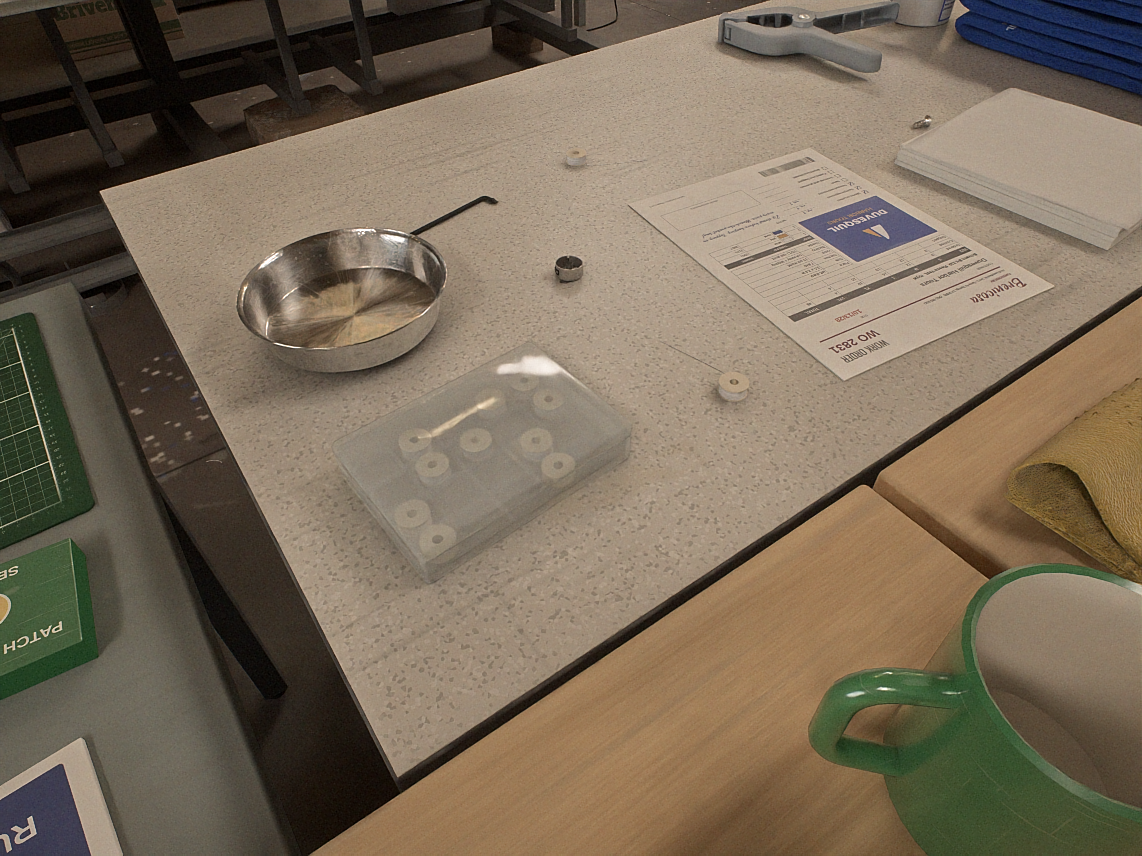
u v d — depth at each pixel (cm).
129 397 180.1
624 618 38.8
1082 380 44.5
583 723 31.0
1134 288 57.3
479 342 55.0
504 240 64.7
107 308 203.8
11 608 47.0
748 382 49.8
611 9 371.9
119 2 247.0
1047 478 38.7
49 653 44.7
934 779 24.8
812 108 81.8
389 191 71.4
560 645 37.8
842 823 28.0
